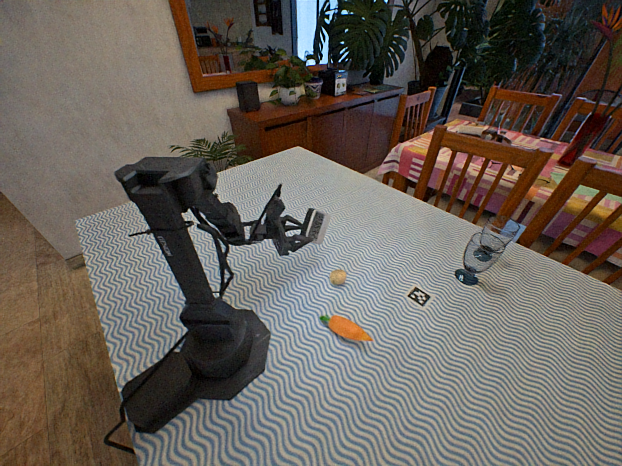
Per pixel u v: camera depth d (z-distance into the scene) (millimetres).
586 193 1224
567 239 1200
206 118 1955
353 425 466
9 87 1234
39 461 1011
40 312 1543
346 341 591
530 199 1245
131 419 427
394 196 1094
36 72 1270
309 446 442
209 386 507
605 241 1101
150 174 308
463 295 693
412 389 513
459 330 613
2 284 1708
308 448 440
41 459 1016
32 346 1378
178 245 352
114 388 1222
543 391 509
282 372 537
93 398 1188
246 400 496
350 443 445
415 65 3539
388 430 460
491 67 2828
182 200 327
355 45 2253
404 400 497
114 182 1739
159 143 1814
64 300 1612
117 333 602
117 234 888
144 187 311
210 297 441
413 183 1993
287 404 492
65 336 1425
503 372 538
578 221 1017
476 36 2562
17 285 1702
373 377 530
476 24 2239
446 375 533
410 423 468
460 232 905
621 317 640
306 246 844
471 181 1422
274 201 612
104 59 1416
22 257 1909
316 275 747
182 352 560
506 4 2451
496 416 477
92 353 1352
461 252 825
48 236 1628
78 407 1159
